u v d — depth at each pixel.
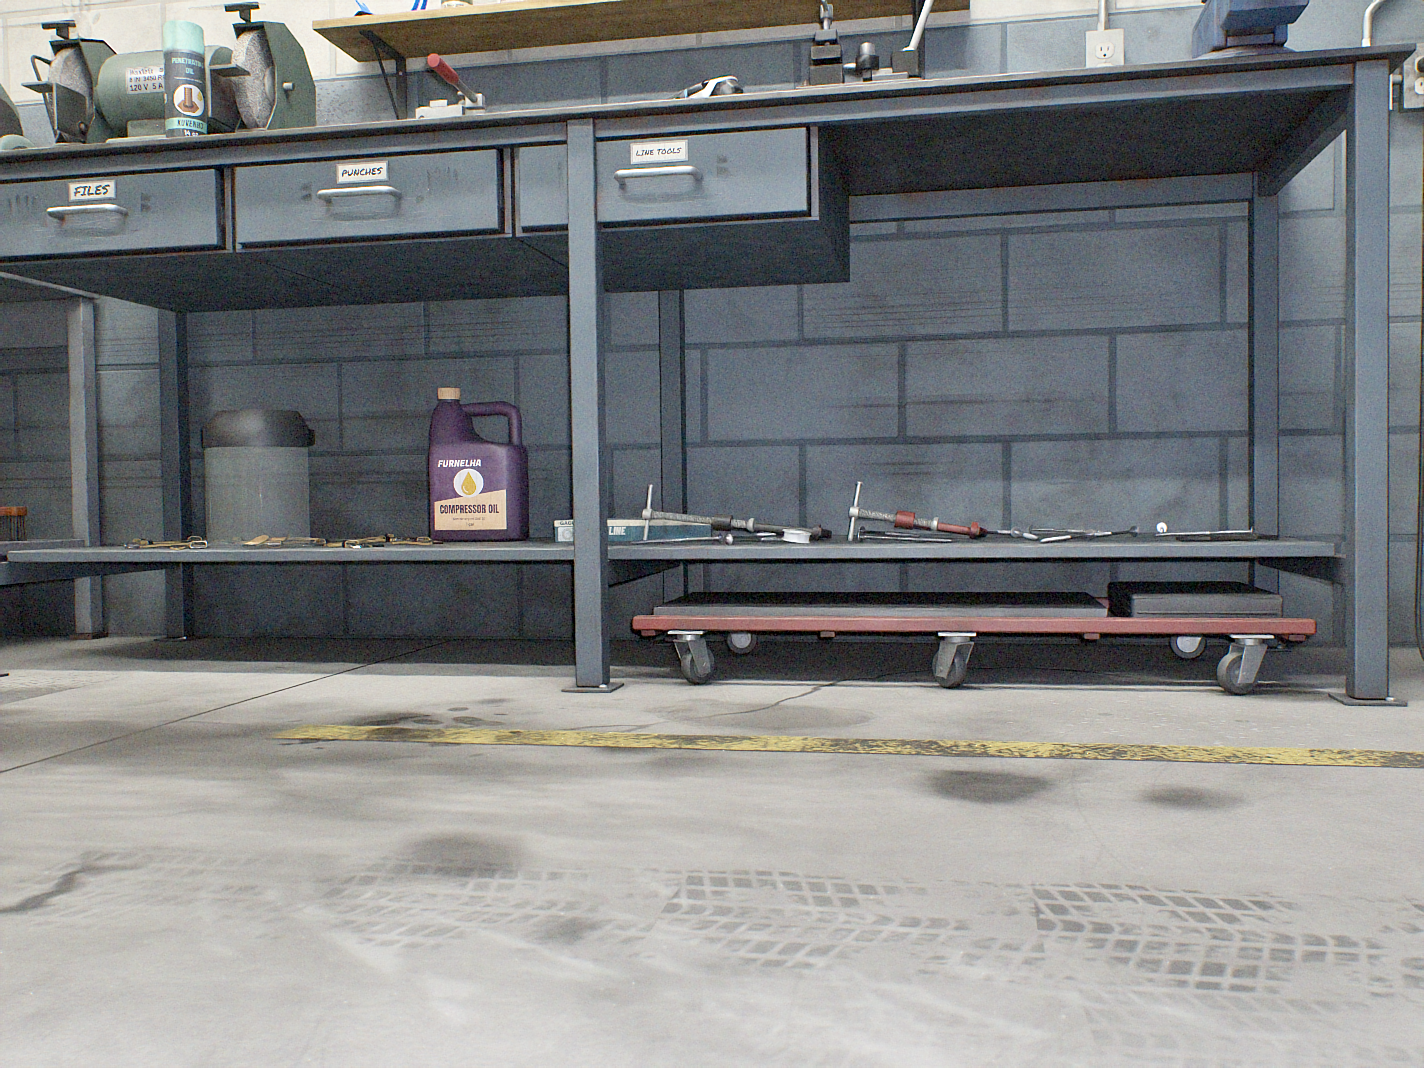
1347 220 1.751
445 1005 0.744
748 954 0.820
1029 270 2.453
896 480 2.516
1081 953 0.814
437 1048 0.686
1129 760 1.393
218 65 2.159
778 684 1.988
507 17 2.462
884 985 0.765
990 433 2.477
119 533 2.855
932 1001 0.740
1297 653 2.273
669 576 2.536
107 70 2.283
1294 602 2.379
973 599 2.084
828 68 1.913
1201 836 1.084
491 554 2.060
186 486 2.763
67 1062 0.675
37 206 2.122
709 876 0.990
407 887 0.972
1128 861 1.014
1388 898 0.914
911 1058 0.666
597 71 2.608
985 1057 0.666
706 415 2.587
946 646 1.906
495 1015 0.729
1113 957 0.802
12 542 2.612
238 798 1.273
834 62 1.934
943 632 1.902
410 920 0.896
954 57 2.467
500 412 2.421
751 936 0.854
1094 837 1.086
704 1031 0.703
